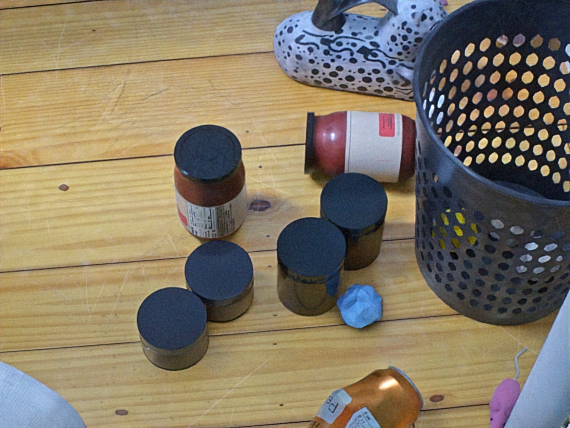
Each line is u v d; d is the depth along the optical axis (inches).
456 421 43.22
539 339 45.05
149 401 44.16
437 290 45.77
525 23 41.97
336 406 42.08
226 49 54.28
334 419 41.30
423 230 47.95
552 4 41.05
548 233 37.59
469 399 43.72
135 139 51.41
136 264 47.70
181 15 55.66
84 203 49.53
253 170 50.21
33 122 52.19
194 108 52.30
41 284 47.30
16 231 48.84
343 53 50.21
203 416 43.74
